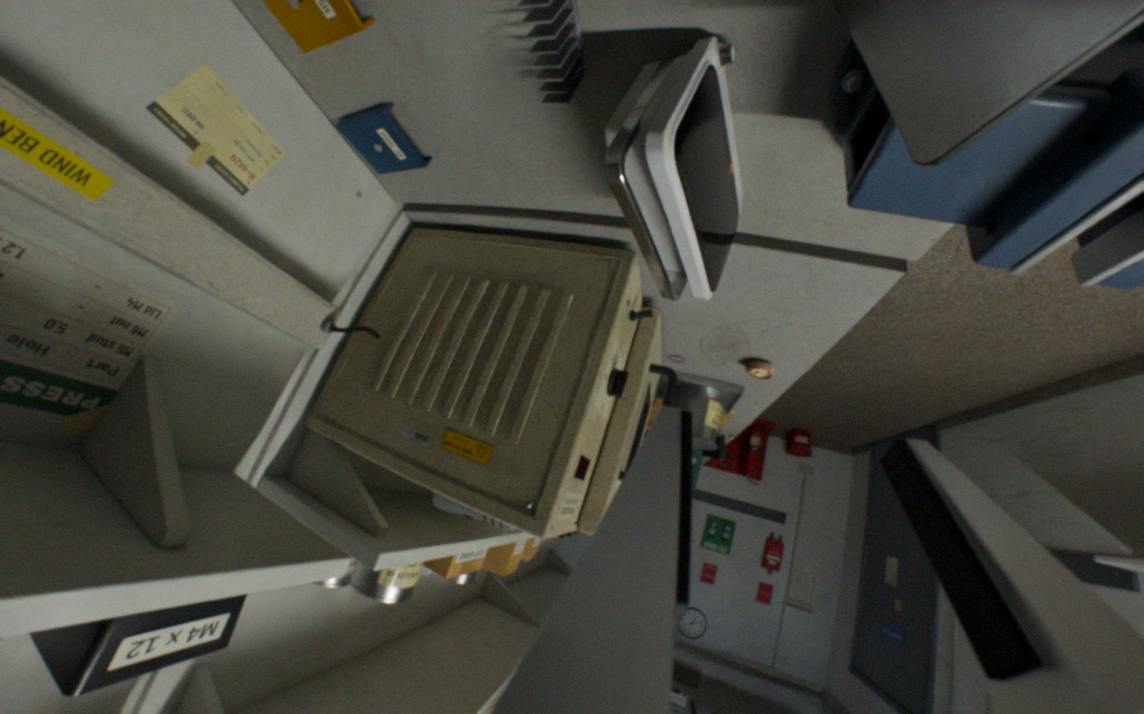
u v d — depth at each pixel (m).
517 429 0.377
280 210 0.380
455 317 0.462
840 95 0.206
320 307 0.419
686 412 0.061
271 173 0.360
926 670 1.852
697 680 3.051
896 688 2.028
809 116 0.239
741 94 0.244
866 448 3.314
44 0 0.185
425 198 0.507
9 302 0.204
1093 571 1.172
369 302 0.537
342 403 0.447
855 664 2.510
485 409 0.398
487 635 0.908
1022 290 1.174
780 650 3.008
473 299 0.464
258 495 0.348
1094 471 1.275
